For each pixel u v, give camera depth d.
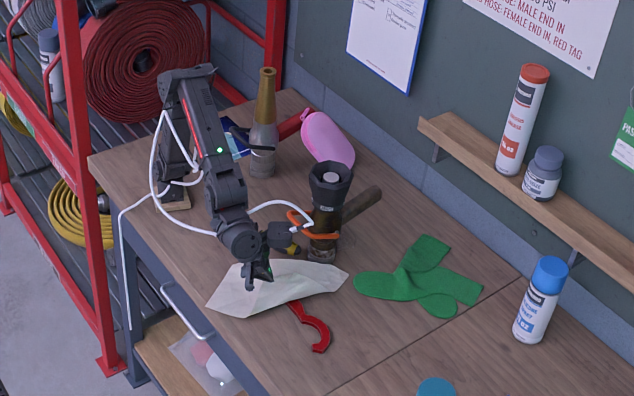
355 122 2.089
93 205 2.093
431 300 1.668
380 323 1.611
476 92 1.660
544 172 1.485
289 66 2.255
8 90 2.400
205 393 2.268
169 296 1.776
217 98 2.481
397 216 1.874
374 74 1.919
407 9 1.699
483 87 1.638
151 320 2.716
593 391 1.517
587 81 1.416
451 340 1.592
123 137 2.283
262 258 1.514
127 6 2.084
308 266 1.697
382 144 2.026
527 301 1.546
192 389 2.274
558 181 1.500
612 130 1.408
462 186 1.799
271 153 1.894
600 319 1.615
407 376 1.512
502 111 1.617
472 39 1.615
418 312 1.643
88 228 2.129
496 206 1.729
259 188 1.909
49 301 2.735
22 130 3.141
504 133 1.539
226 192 1.420
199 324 1.775
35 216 2.874
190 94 1.456
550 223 1.476
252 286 1.478
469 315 1.649
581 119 1.458
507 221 1.717
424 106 1.811
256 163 1.916
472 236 1.843
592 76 1.401
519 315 1.584
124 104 2.263
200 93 1.463
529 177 1.508
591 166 1.476
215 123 1.456
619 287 1.517
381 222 1.852
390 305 1.652
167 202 1.811
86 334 2.639
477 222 1.831
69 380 2.488
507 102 1.597
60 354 2.563
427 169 1.914
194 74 1.466
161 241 1.738
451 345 1.581
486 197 1.746
